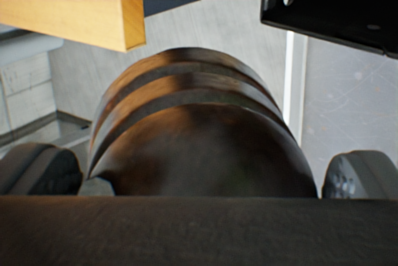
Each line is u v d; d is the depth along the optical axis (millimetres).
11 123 1822
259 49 1361
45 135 1981
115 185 87
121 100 133
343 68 291
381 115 288
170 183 83
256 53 1371
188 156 86
